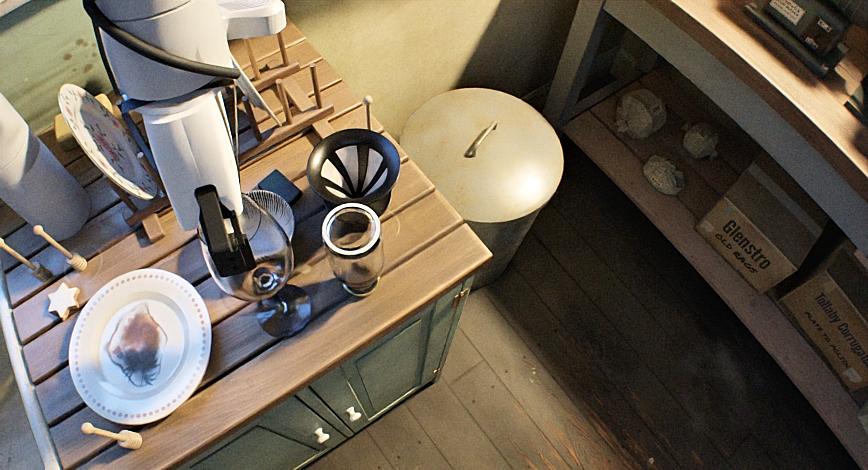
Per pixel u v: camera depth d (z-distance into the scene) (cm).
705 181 159.0
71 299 58.2
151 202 63.5
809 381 124.8
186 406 54.0
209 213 32.0
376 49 115.1
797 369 126.7
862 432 116.5
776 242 124.6
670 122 169.9
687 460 134.5
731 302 136.9
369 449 135.0
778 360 128.6
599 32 130.4
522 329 154.1
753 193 132.3
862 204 84.6
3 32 56.6
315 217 66.9
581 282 162.5
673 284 163.1
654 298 160.4
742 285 139.7
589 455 135.6
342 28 103.4
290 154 71.7
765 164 138.0
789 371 126.5
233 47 82.4
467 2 121.5
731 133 173.3
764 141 100.1
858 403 121.5
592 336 153.6
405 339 79.9
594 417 141.2
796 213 129.7
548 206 176.1
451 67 139.4
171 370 55.1
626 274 164.4
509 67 158.9
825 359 126.4
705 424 139.9
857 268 117.0
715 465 133.5
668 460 134.7
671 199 153.7
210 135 29.6
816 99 86.1
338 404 86.5
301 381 56.4
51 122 72.6
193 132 28.8
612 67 207.7
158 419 51.5
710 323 156.4
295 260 63.8
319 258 64.4
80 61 68.9
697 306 159.3
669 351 151.5
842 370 121.6
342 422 103.8
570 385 145.9
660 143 164.8
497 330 153.7
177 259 63.0
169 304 58.9
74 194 61.7
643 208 151.8
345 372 75.0
